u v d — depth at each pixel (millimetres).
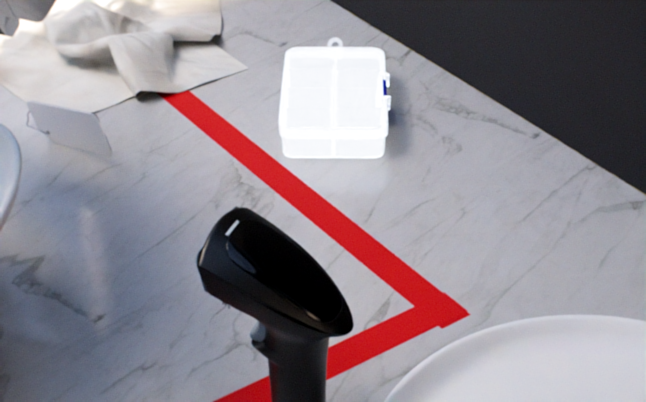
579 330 921
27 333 930
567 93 1141
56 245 1022
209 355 917
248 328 943
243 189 1095
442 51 1273
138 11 1364
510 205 1085
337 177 1114
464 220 1065
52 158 1130
